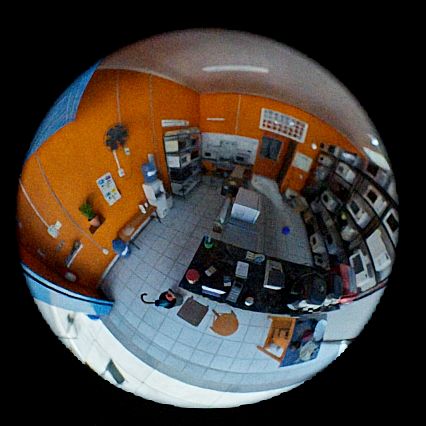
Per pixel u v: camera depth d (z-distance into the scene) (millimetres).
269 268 744
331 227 1552
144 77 522
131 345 561
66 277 451
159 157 2090
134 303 1145
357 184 626
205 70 686
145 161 1775
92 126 506
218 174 3678
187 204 2916
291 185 3171
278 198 3390
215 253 929
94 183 955
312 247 1808
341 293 237
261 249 1994
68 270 543
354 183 728
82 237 896
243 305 605
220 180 4015
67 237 626
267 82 764
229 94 1809
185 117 2158
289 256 1831
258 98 1613
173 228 2322
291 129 2458
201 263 858
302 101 841
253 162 3282
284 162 3550
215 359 605
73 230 732
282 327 757
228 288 709
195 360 585
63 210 541
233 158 3412
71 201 650
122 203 1601
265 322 1000
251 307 586
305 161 2322
